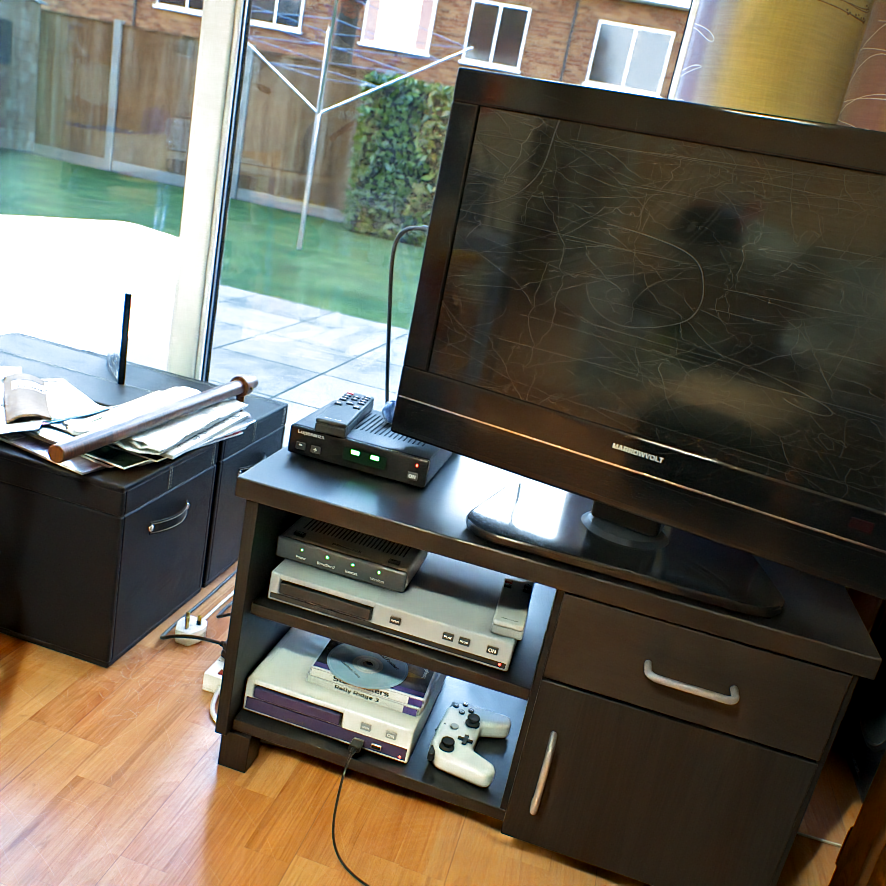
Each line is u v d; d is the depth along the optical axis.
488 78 1.008
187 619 1.473
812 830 1.339
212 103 1.808
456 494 1.159
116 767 1.177
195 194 1.868
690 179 0.937
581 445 1.046
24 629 1.396
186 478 1.475
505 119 1.013
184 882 1.022
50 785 1.123
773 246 0.914
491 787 1.171
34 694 1.286
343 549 1.173
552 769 1.071
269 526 1.145
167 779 1.174
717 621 0.967
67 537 1.328
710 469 0.984
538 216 1.019
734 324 0.947
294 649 1.291
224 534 1.699
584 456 1.047
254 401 1.823
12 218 2.568
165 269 2.773
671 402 0.993
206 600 1.634
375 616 1.129
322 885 1.057
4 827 1.046
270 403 1.832
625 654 1.008
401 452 1.144
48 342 1.943
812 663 0.960
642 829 1.061
